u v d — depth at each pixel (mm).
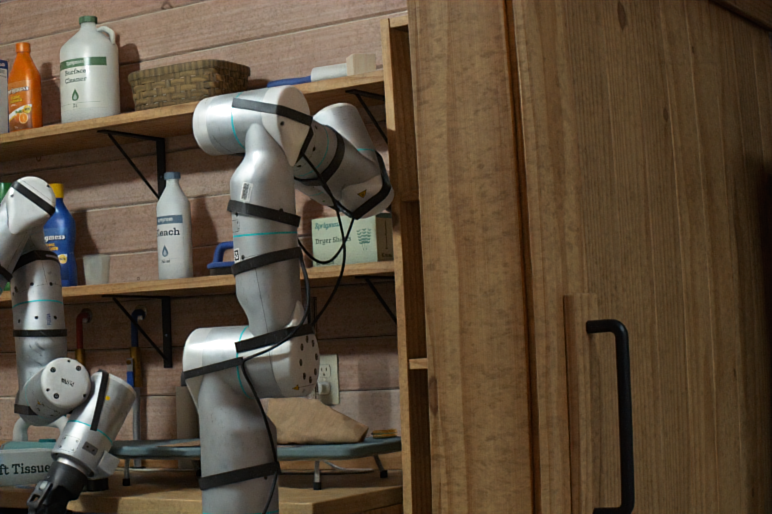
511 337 1725
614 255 1835
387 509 2781
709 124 2202
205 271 3662
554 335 1668
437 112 1831
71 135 3704
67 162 3998
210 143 2530
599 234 1806
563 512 1634
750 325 2247
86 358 3869
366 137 2826
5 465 3213
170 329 3698
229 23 3712
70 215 3796
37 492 2783
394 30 2967
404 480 2792
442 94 1830
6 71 4085
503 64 1780
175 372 3680
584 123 1815
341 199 2768
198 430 3611
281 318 2392
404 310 2846
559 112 1760
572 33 1826
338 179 2697
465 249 1781
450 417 1762
